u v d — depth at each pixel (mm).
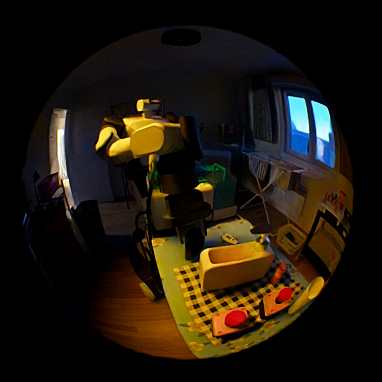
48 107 735
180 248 476
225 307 265
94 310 706
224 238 497
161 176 332
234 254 338
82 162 2269
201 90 2540
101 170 2454
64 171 4231
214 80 2495
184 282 350
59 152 3820
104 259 1413
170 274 377
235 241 478
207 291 319
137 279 1234
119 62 1261
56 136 2488
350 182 553
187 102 2584
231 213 662
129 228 1998
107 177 2532
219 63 1715
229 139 3145
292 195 1884
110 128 564
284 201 1926
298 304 143
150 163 580
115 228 1976
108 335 411
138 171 890
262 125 2179
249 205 2526
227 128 2578
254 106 2183
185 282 350
